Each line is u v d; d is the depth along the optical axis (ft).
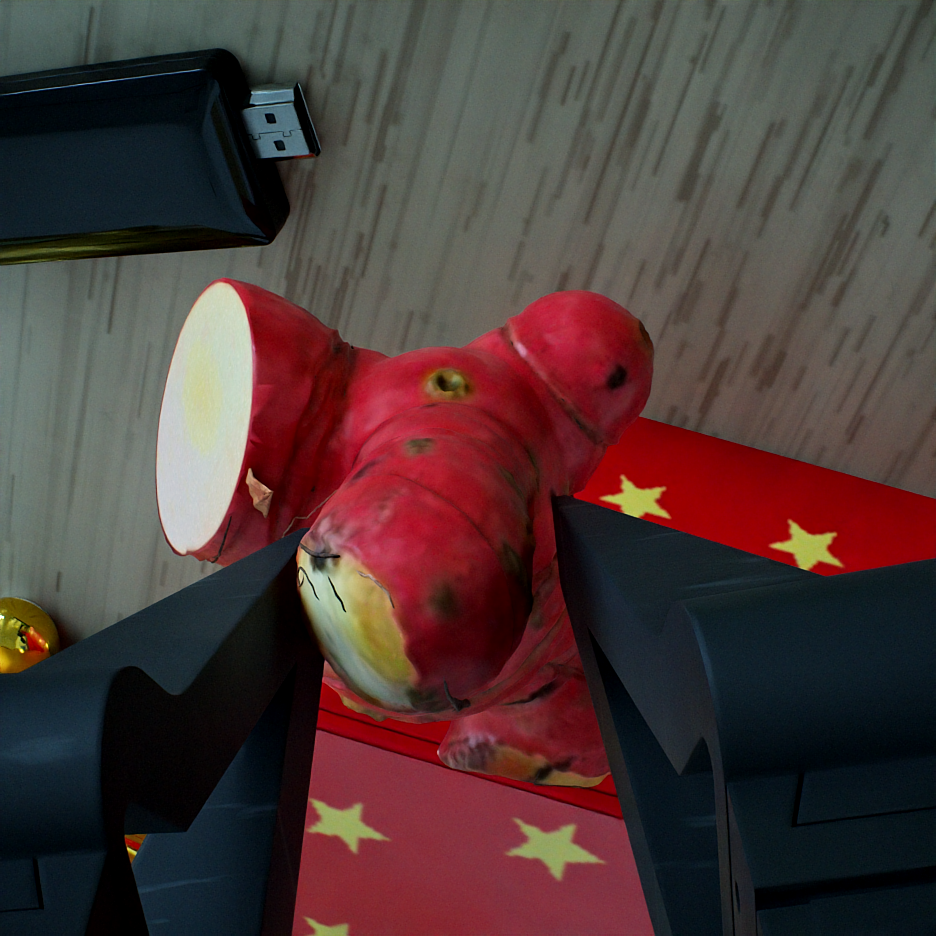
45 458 1.244
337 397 0.650
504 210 1.002
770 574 0.495
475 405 0.636
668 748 0.455
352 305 1.078
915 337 0.982
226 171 0.990
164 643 0.504
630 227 0.987
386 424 0.610
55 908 0.372
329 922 0.988
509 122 0.963
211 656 0.487
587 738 0.738
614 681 0.564
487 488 0.557
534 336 0.669
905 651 0.388
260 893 0.520
